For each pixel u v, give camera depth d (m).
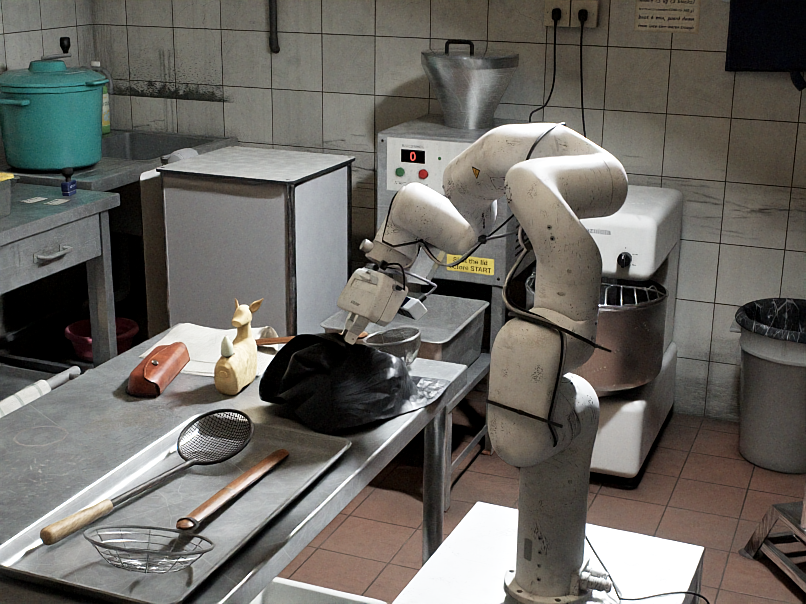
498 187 1.646
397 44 4.026
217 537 1.507
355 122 4.162
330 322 3.370
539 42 3.843
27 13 4.108
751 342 3.524
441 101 3.666
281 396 1.851
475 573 1.718
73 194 3.460
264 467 1.673
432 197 1.845
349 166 3.646
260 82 4.258
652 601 1.650
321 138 4.228
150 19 4.357
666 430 3.871
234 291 3.481
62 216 3.248
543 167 1.517
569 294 1.513
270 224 3.372
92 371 2.072
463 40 3.561
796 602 2.873
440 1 3.929
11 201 3.363
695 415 3.987
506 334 1.495
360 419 1.822
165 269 3.552
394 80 4.065
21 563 1.439
